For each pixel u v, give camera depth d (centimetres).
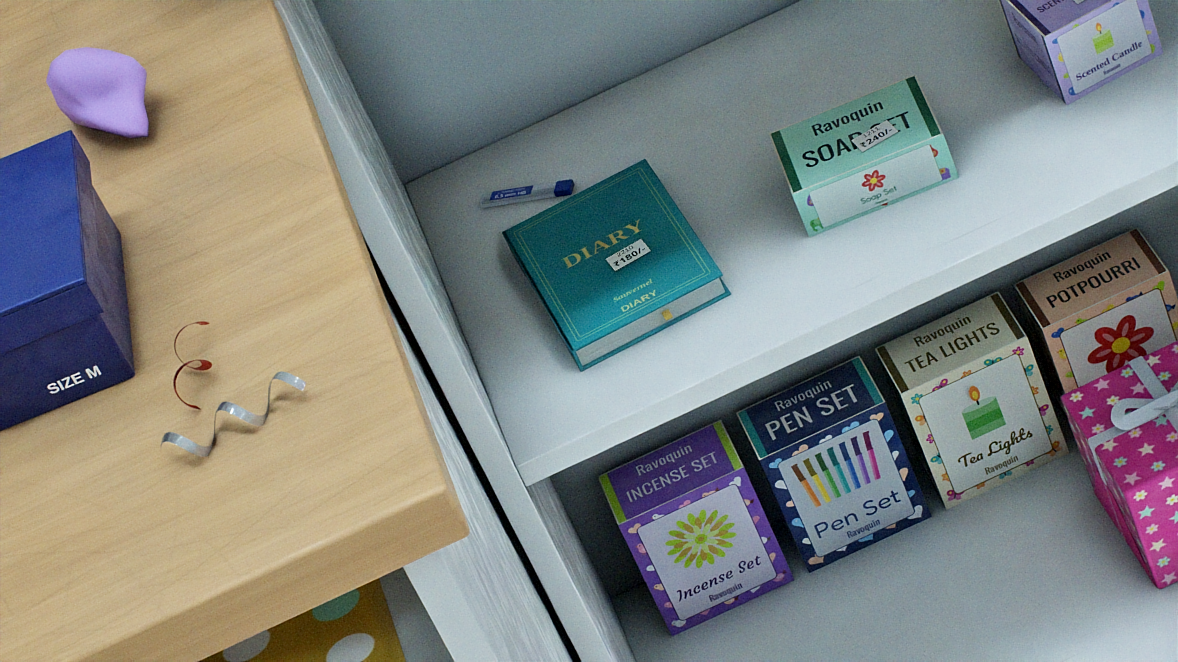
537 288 215.5
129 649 146.9
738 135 223.1
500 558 192.3
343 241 162.4
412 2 225.3
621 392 207.8
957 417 247.2
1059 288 247.2
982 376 245.7
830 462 246.7
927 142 209.7
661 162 223.9
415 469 147.7
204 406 156.5
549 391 210.4
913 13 226.3
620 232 216.8
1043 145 211.1
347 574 147.5
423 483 146.8
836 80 223.8
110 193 172.8
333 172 167.6
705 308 211.0
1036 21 211.4
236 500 150.6
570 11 228.7
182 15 183.4
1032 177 209.1
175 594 147.2
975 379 245.7
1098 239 250.5
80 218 160.4
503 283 220.2
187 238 167.3
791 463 245.8
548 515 220.3
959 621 243.0
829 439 245.5
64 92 174.8
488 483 213.7
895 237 209.5
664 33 231.5
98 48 183.9
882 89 215.1
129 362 160.0
